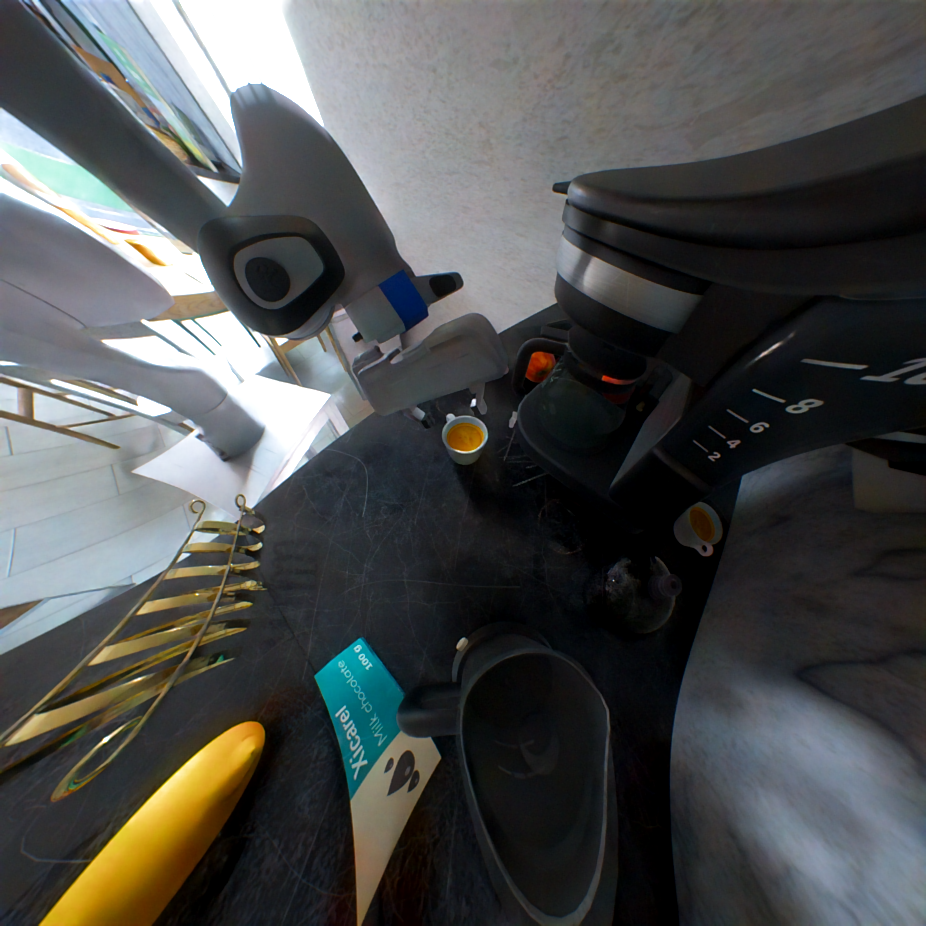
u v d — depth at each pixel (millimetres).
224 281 162
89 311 329
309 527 340
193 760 193
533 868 115
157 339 2064
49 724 165
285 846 199
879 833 165
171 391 389
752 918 178
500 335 577
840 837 169
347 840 197
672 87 380
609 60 405
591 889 110
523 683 210
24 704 248
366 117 762
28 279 305
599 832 116
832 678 191
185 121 1859
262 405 637
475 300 1004
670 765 220
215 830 185
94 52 2099
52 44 185
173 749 223
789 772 183
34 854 213
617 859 199
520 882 110
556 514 365
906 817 163
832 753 178
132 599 280
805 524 262
